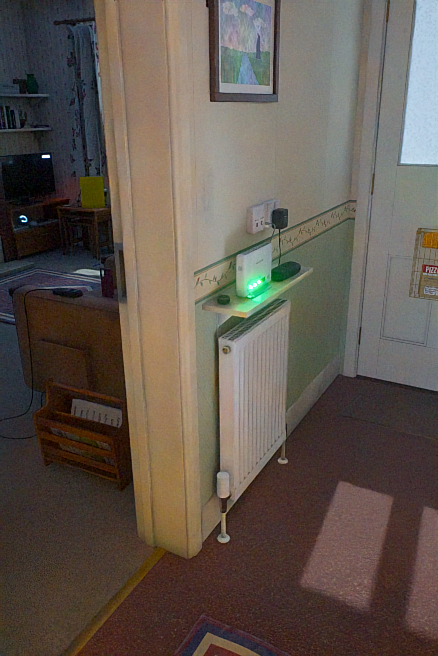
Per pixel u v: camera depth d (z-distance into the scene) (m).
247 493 2.188
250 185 1.816
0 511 2.107
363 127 2.649
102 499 2.165
